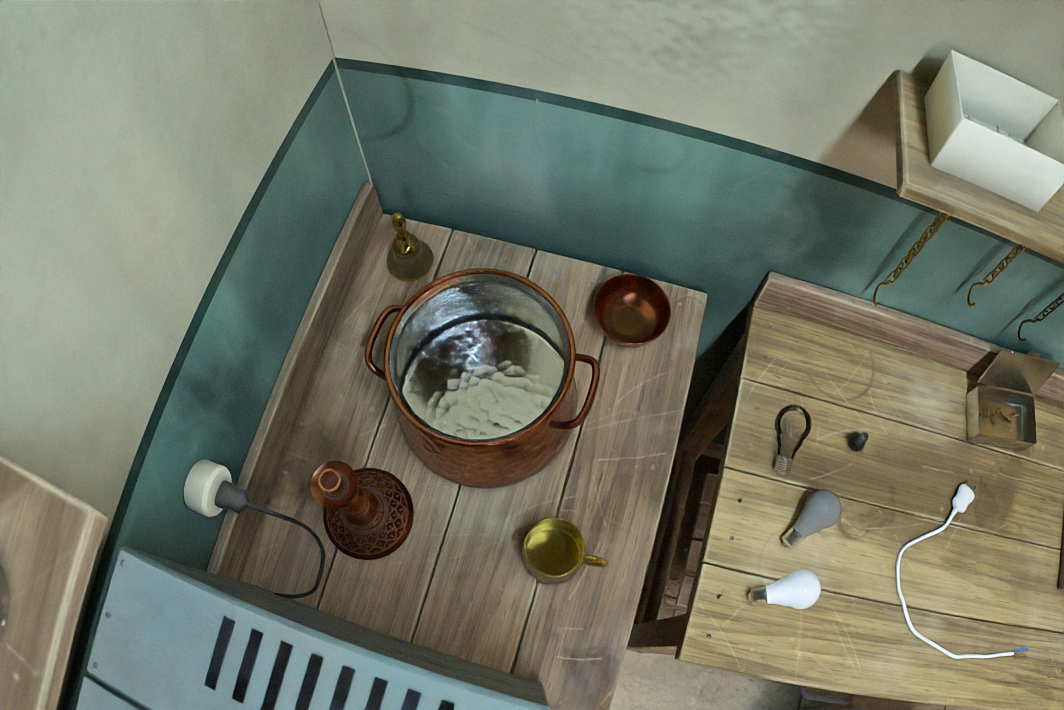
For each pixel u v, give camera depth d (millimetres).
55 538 398
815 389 1113
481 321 1156
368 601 998
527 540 1009
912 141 612
